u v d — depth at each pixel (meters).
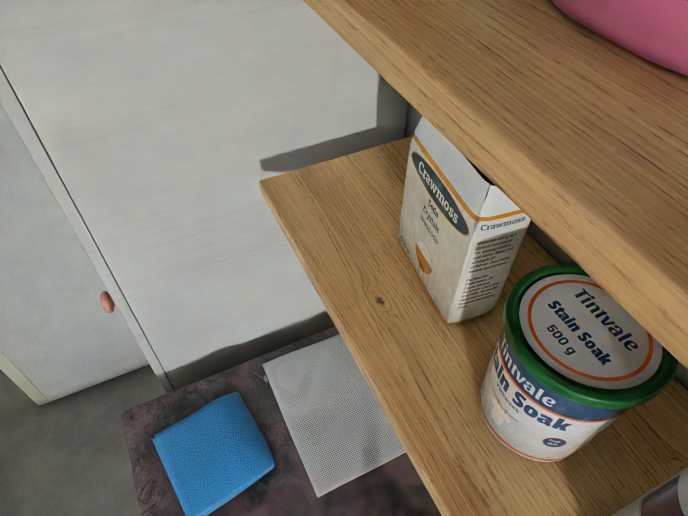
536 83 0.206
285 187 0.618
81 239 0.633
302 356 0.903
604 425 0.340
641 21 0.210
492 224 0.384
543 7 0.257
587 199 0.159
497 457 0.401
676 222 0.152
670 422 0.421
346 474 0.775
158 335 0.826
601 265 0.156
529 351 0.319
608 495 0.382
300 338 1.030
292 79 0.607
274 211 0.597
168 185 0.633
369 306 0.499
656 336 0.146
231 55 0.553
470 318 0.486
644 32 0.211
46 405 1.795
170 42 0.515
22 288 1.414
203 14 0.510
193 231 0.704
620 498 0.381
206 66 0.549
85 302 1.553
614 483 0.388
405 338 0.474
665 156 0.174
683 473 0.270
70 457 1.674
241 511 0.740
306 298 0.940
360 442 0.808
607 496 0.382
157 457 0.792
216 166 0.645
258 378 0.884
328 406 0.850
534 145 0.178
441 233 0.439
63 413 1.775
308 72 0.610
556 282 0.358
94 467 1.653
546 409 0.334
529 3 0.260
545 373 0.308
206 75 0.556
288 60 0.587
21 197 1.228
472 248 0.399
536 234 0.562
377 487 0.764
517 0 0.262
